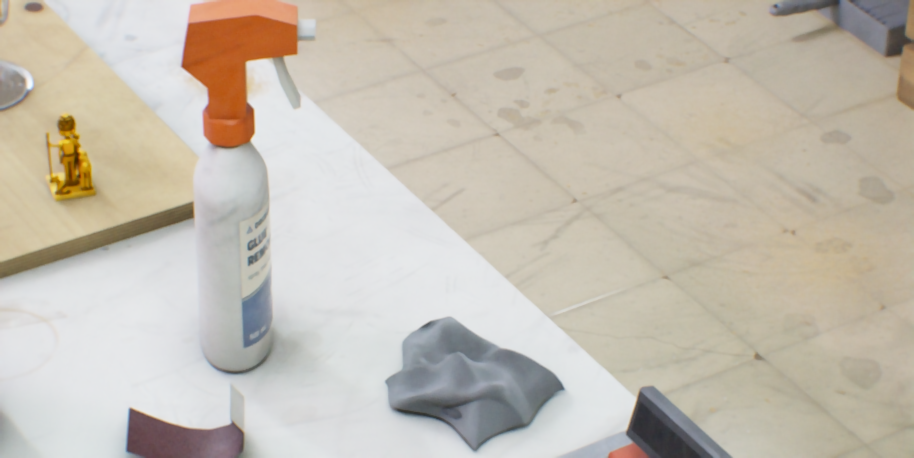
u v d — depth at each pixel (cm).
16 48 200.1
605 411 165.8
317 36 374.0
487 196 339.5
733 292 322.3
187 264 178.7
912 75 357.2
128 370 168.5
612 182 342.9
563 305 319.3
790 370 309.0
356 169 189.2
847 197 340.9
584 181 343.0
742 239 332.1
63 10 208.2
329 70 366.0
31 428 163.2
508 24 378.0
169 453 160.8
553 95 361.4
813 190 342.2
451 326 167.3
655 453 151.8
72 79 196.3
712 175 344.8
